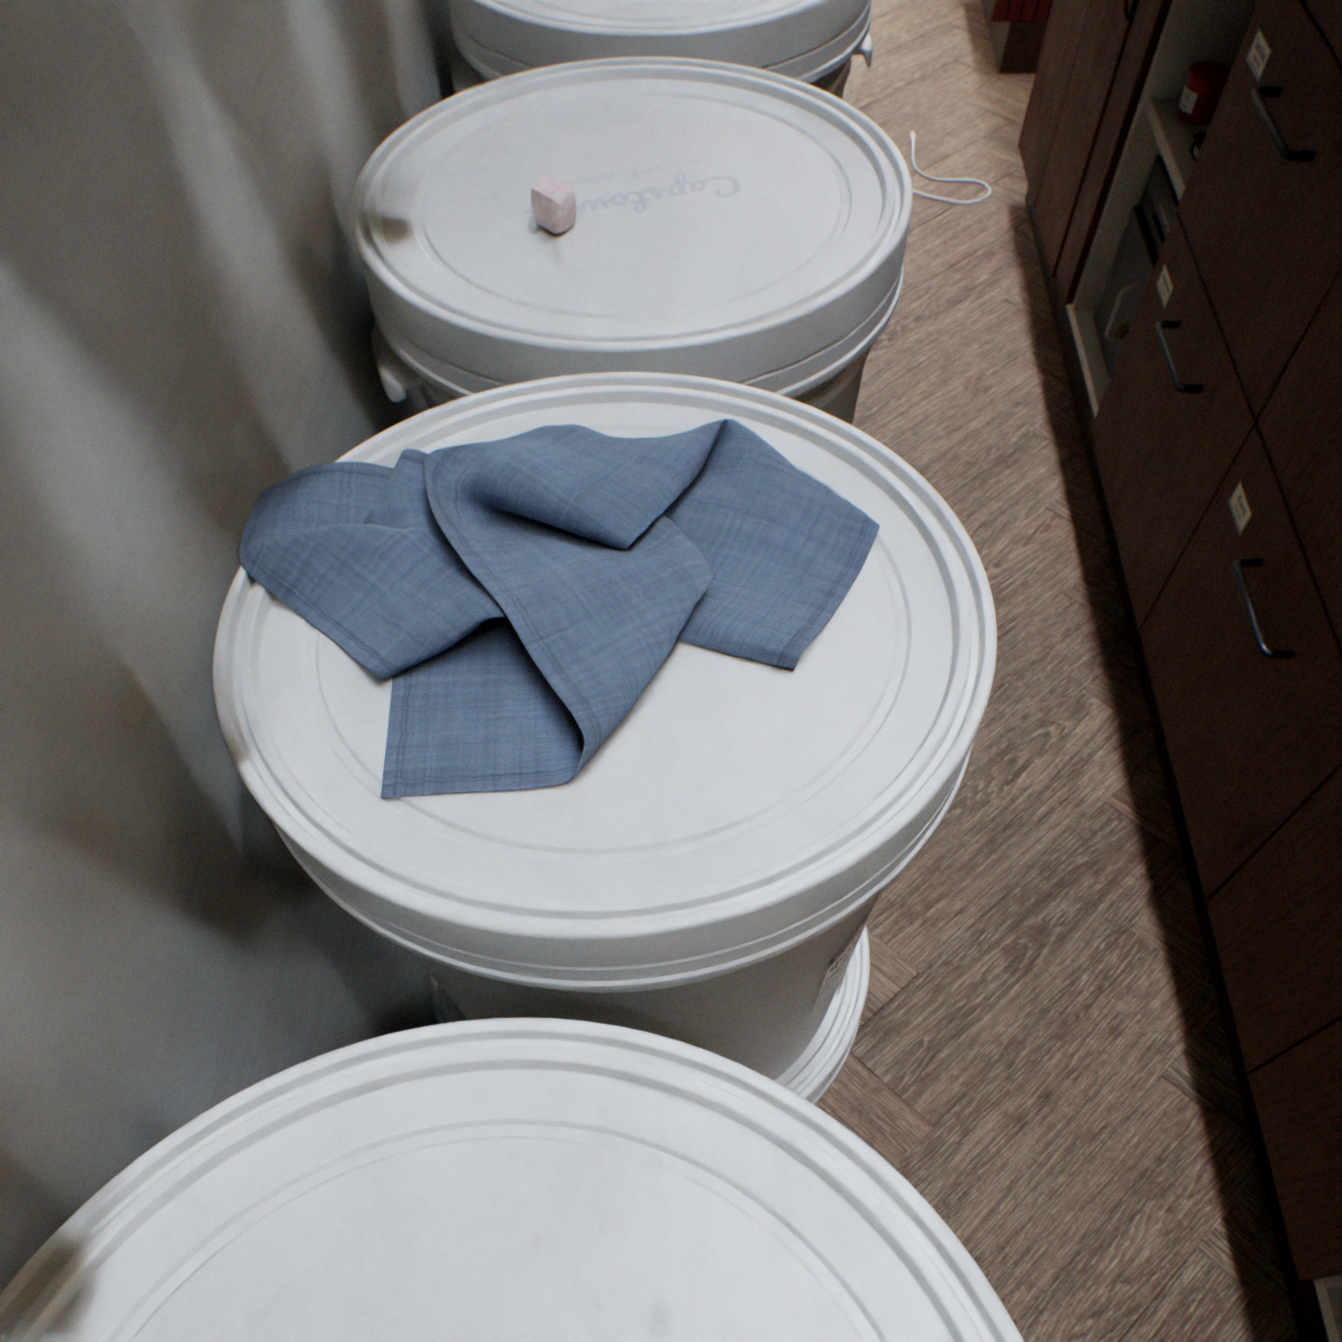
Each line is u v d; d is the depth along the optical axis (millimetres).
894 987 1260
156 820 464
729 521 481
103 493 420
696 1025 532
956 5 2585
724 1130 348
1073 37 1716
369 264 597
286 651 458
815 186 644
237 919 543
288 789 413
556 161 664
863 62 2443
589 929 379
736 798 416
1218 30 1382
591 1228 333
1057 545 1633
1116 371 1497
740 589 468
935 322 1930
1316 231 990
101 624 420
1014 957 1278
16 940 373
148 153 447
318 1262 329
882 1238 330
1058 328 1896
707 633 451
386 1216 336
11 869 370
